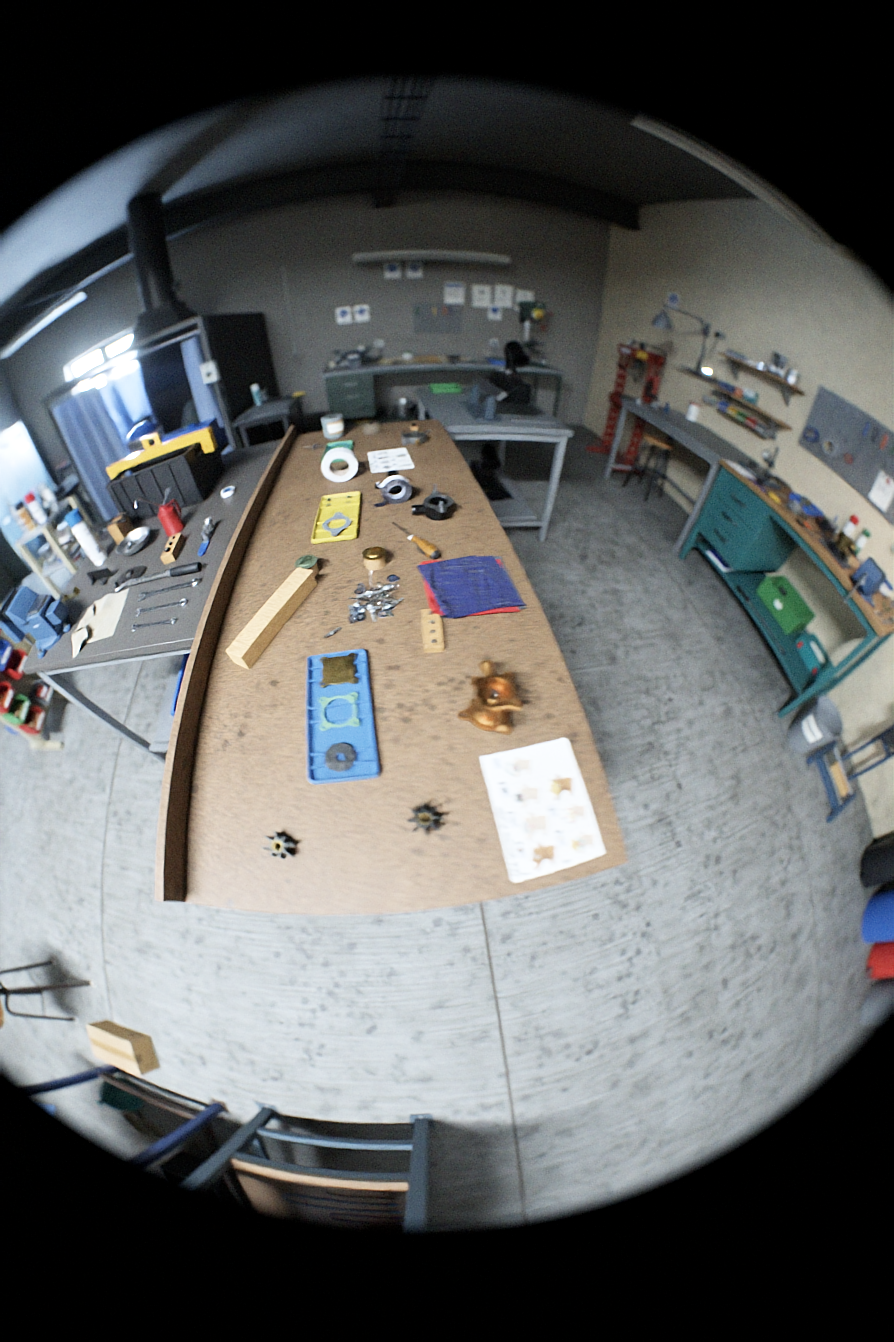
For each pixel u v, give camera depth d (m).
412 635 0.705
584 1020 0.733
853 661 1.170
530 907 1.069
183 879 0.417
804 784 1.146
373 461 1.206
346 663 0.652
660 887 1.035
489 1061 0.665
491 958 0.960
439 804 0.511
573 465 3.140
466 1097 0.550
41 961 0.616
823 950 0.519
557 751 0.551
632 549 2.288
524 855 0.455
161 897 0.352
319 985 0.888
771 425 1.344
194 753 0.559
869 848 0.713
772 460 1.320
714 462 1.615
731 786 1.242
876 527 0.826
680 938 0.873
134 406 2.620
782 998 0.463
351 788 0.529
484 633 0.703
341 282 2.338
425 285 2.475
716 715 1.479
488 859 0.456
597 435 3.852
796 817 1.053
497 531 0.907
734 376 1.490
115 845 1.149
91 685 1.706
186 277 1.766
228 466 1.330
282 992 0.854
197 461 1.060
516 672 0.647
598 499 2.715
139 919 0.951
